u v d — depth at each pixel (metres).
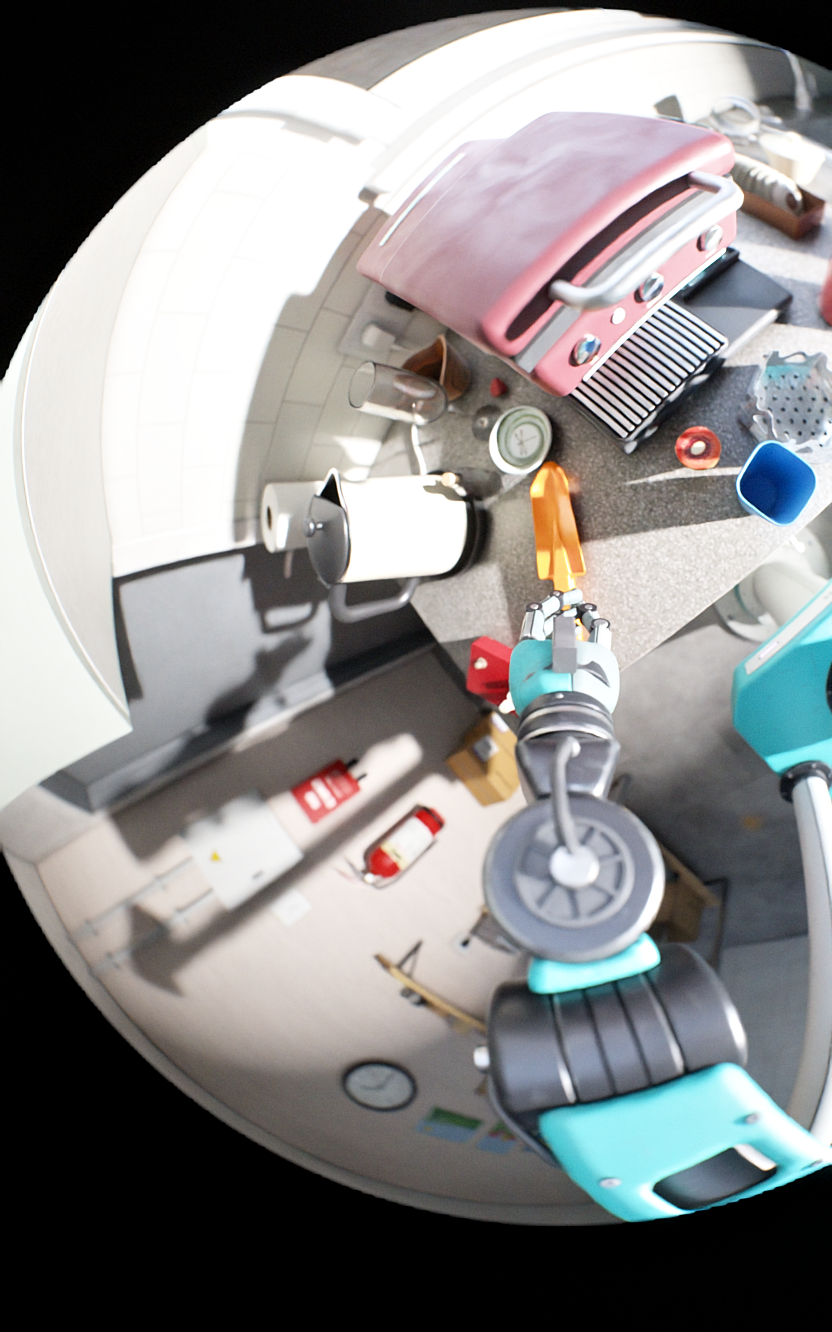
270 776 0.891
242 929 0.411
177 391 0.142
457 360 0.343
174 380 0.128
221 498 0.313
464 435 0.436
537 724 0.166
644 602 0.394
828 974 0.098
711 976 0.059
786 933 1.402
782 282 0.195
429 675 1.837
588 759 0.141
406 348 0.357
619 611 0.412
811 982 0.105
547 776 0.133
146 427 0.129
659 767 1.490
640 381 0.290
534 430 0.381
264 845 0.661
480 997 0.761
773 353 0.205
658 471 0.343
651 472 0.347
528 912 0.081
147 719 0.423
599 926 0.077
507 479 0.427
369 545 0.314
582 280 0.098
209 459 0.252
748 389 0.265
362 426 0.449
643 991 0.059
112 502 0.129
